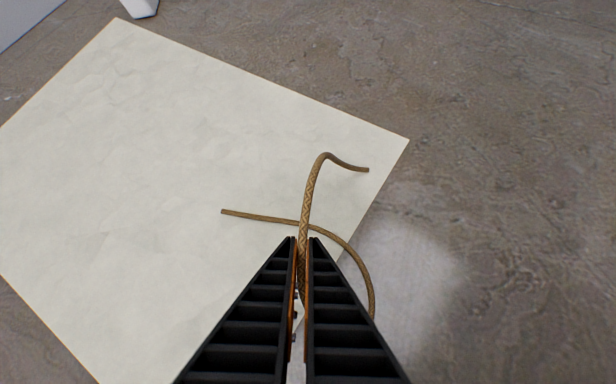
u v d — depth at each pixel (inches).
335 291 4.91
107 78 14.93
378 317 8.96
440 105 11.36
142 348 9.70
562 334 8.09
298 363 8.84
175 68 14.42
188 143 12.57
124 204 11.93
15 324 10.74
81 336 10.17
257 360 3.89
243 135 12.28
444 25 12.80
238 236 10.64
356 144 11.28
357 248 9.83
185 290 10.20
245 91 13.16
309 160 11.35
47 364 10.01
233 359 3.89
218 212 11.13
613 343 7.85
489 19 12.54
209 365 3.94
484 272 8.97
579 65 11.06
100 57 15.64
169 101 13.66
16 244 12.02
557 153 9.96
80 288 10.85
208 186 11.62
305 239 6.17
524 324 8.32
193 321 9.77
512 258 8.99
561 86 10.86
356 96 12.13
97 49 15.93
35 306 10.86
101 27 16.64
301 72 13.08
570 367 7.80
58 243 11.73
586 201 9.26
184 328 9.73
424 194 10.16
